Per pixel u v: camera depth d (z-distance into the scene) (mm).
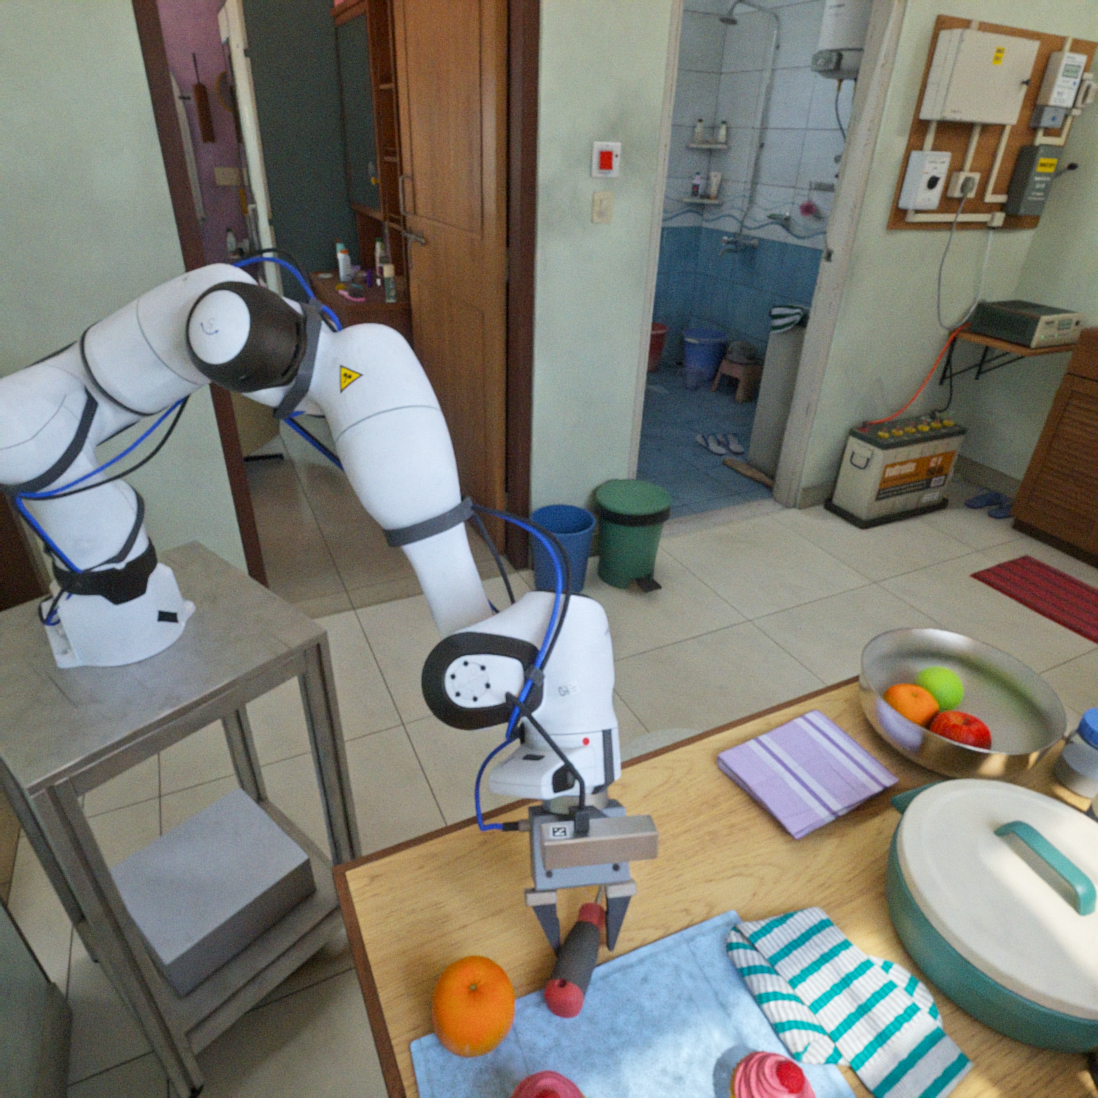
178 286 733
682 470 3485
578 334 2274
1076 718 2037
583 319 2257
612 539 2465
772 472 3386
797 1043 572
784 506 3155
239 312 641
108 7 1440
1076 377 2679
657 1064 570
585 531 2355
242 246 5081
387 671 2118
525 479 2463
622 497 2415
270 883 1239
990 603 2548
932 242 2773
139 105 1535
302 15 3254
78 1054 1213
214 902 1204
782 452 3120
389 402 661
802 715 918
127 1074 1190
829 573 2691
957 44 2278
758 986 612
